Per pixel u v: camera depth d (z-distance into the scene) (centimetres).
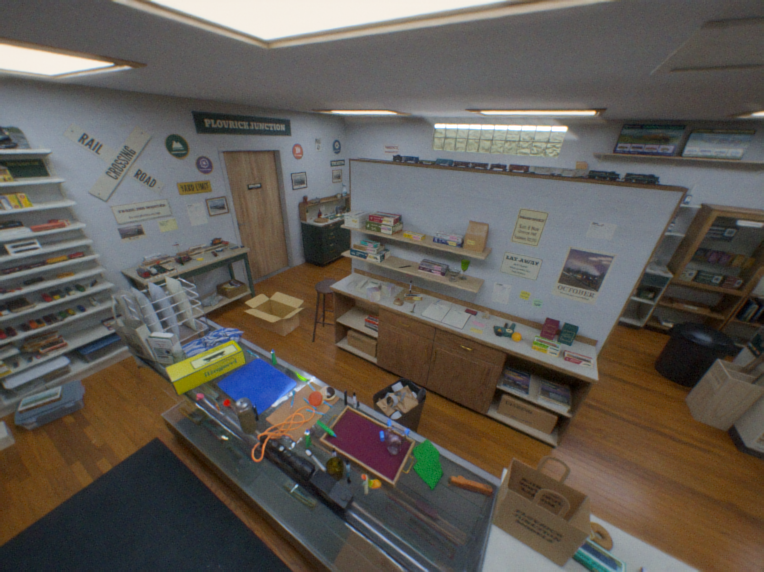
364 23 87.0
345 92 236.4
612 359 352.9
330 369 319.3
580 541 97.6
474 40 99.1
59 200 266.2
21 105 238.2
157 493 204.6
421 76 161.4
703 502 213.8
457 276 260.8
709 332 298.4
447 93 218.0
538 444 249.7
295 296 458.0
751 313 352.0
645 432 264.4
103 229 303.9
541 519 103.2
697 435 263.7
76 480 210.4
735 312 358.1
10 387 249.5
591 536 115.5
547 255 223.4
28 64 175.2
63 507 194.8
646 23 79.4
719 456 246.5
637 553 112.1
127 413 260.8
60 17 94.6
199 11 83.9
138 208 323.5
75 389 281.9
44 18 96.2
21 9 89.3
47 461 221.3
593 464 236.0
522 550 111.5
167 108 321.7
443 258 270.6
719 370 267.1
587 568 107.1
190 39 112.2
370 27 89.1
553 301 234.5
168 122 326.1
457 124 472.1
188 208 368.7
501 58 119.3
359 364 328.1
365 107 357.7
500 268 246.1
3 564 168.8
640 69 126.7
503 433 257.8
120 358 317.6
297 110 457.6
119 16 91.5
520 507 106.3
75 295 280.6
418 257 284.3
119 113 289.7
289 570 171.6
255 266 494.9
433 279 254.3
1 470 214.4
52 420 251.7
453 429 259.4
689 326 312.2
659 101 211.6
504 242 236.3
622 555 111.4
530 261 231.3
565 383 253.7
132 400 273.3
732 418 262.5
